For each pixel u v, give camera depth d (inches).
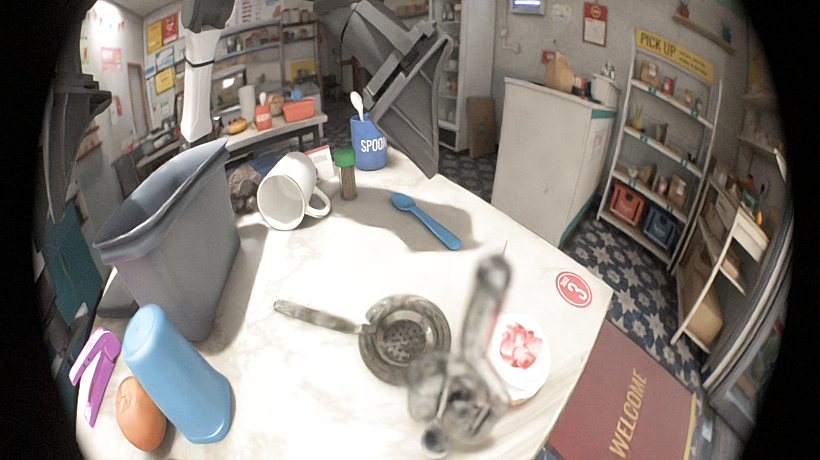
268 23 134.02
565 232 55.05
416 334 8.69
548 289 10.42
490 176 96.14
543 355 6.12
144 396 3.28
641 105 49.68
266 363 7.28
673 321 35.44
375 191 17.56
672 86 39.43
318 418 6.13
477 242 13.21
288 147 126.82
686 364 25.29
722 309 21.13
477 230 14.08
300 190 12.70
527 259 12.11
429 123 8.85
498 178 65.41
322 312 9.19
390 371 7.52
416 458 5.45
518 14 83.92
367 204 16.12
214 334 7.66
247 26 124.23
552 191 52.32
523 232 14.00
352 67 213.21
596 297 9.74
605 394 28.56
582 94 48.36
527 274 11.25
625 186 64.29
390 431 6.07
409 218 14.91
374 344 8.45
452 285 10.80
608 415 25.49
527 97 50.51
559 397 6.45
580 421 26.40
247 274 10.64
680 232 45.91
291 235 13.32
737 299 15.11
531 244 13.10
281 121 40.19
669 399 21.92
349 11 7.09
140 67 73.52
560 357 7.65
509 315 7.18
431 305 9.93
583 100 39.00
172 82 105.22
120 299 6.34
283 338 8.22
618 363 32.34
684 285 35.90
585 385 30.97
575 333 8.38
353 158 15.30
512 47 92.89
